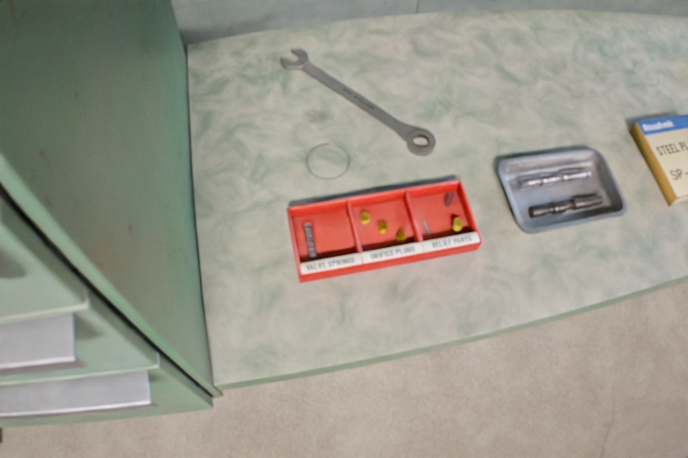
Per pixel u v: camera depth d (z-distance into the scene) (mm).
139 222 463
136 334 437
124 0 485
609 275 748
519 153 847
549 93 910
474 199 806
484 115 881
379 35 966
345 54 942
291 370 690
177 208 663
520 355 877
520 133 865
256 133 860
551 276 749
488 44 963
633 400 830
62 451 790
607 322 900
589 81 930
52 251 312
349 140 853
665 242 774
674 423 804
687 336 880
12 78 227
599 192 812
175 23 841
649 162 832
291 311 727
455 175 825
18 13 233
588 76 936
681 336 881
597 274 749
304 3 991
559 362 869
